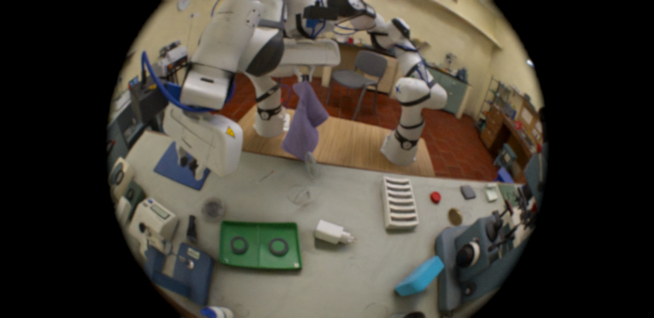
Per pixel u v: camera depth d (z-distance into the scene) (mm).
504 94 2077
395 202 456
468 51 2441
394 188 492
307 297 269
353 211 447
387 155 843
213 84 189
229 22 172
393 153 812
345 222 421
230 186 449
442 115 2971
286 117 982
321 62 453
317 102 503
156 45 1153
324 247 366
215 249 306
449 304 195
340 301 268
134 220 202
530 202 452
